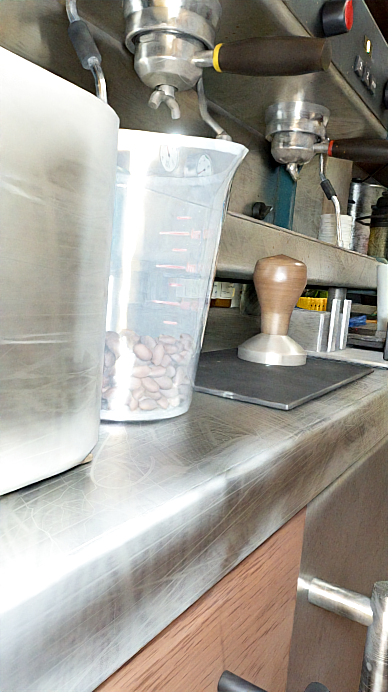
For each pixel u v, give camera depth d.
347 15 0.601
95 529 0.134
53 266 0.141
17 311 0.133
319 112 0.780
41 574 0.113
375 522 0.527
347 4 0.597
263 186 0.990
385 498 0.556
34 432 0.143
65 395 0.152
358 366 0.451
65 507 0.145
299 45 0.453
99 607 0.129
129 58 0.642
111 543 0.130
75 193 0.144
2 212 0.125
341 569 0.432
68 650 0.121
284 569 0.286
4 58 0.120
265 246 0.516
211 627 0.218
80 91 0.141
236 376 0.351
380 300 0.771
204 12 0.503
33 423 0.142
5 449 0.135
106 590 0.130
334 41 0.651
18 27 0.509
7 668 0.106
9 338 0.132
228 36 0.587
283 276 0.415
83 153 0.145
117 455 0.190
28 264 0.134
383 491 0.541
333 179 1.607
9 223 0.127
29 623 0.109
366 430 0.342
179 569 0.160
